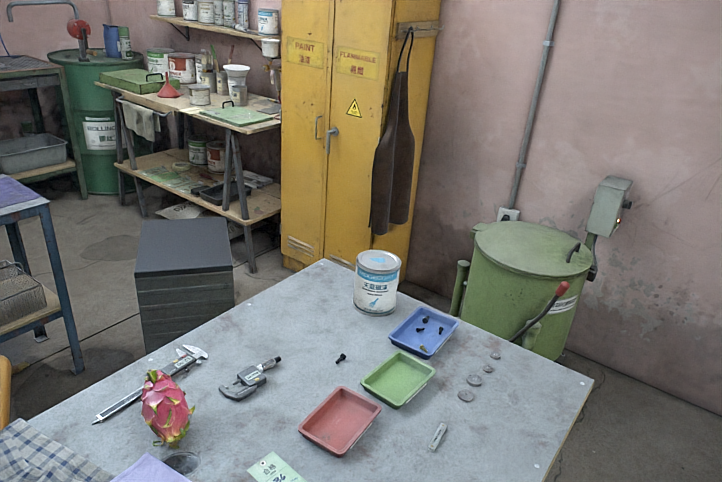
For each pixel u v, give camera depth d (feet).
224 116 8.513
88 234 10.232
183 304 5.913
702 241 6.472
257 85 10.174
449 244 8.739
